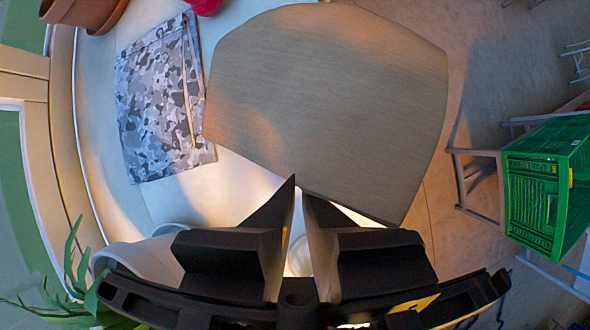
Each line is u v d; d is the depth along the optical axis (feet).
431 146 0.287
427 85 0.375
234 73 0.549
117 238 0.766
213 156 0.666
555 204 1.402
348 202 0.262
